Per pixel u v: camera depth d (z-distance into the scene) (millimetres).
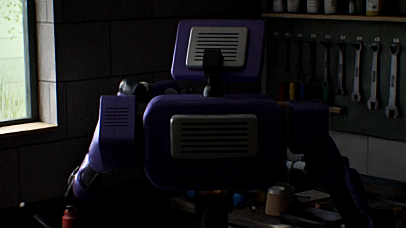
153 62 4208
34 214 3331
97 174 3393
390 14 4047
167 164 3166
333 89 4336
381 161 4223
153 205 4306
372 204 3862
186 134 3101
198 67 3267
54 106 3871
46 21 3841
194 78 3289
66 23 3847
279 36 4553
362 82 4205
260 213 4009
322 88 4386
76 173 3654
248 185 3180
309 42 4369
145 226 4286
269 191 3984
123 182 4162
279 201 3965
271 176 3175
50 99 3888
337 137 4401
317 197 4287
